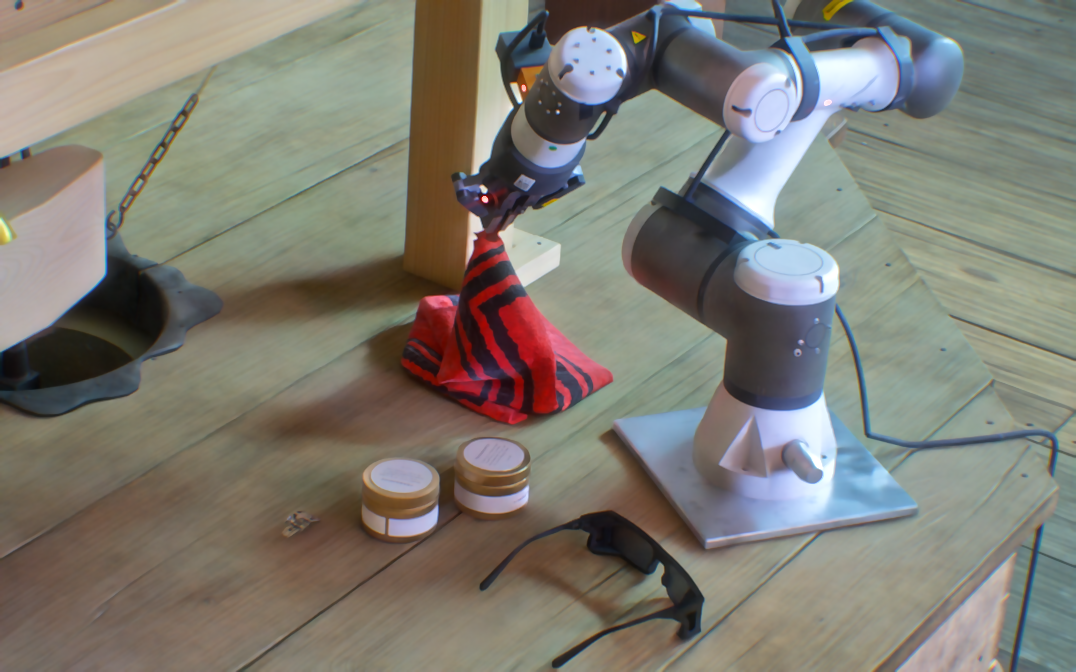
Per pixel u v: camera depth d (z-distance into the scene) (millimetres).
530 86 2194
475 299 2339
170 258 2577
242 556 2115
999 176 4359
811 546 2184
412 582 2098
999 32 4944
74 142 2801
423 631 2038
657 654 2031
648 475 2268
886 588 2135
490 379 2361
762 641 2057
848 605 2110
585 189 2781
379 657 2004
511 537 2166
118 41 1970
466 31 2417
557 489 2238
